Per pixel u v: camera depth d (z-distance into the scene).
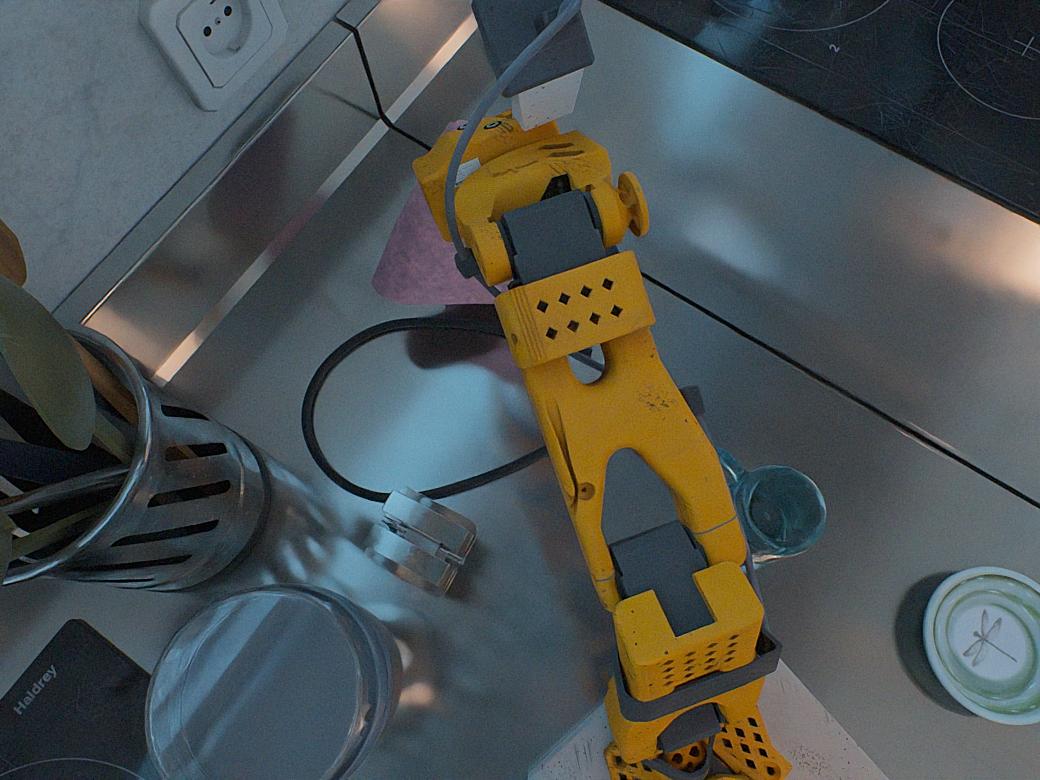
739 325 0.561
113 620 0.504
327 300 0.575
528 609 0.501
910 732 0.473
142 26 0.412
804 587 0.502
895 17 0.641
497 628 0.497
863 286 0.569
